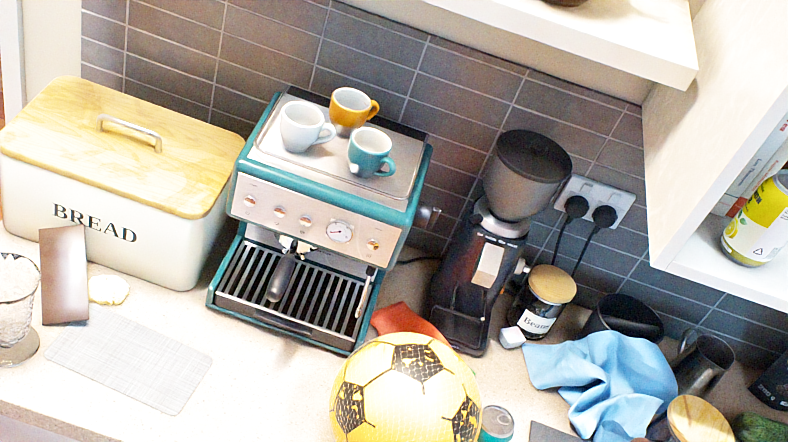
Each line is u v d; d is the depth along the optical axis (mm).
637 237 1457
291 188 1152
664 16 1122
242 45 1385
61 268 1283
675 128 1103
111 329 1282
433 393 1076
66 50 1487
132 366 1244
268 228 1214
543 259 1538
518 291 1572
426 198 1507
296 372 1314
